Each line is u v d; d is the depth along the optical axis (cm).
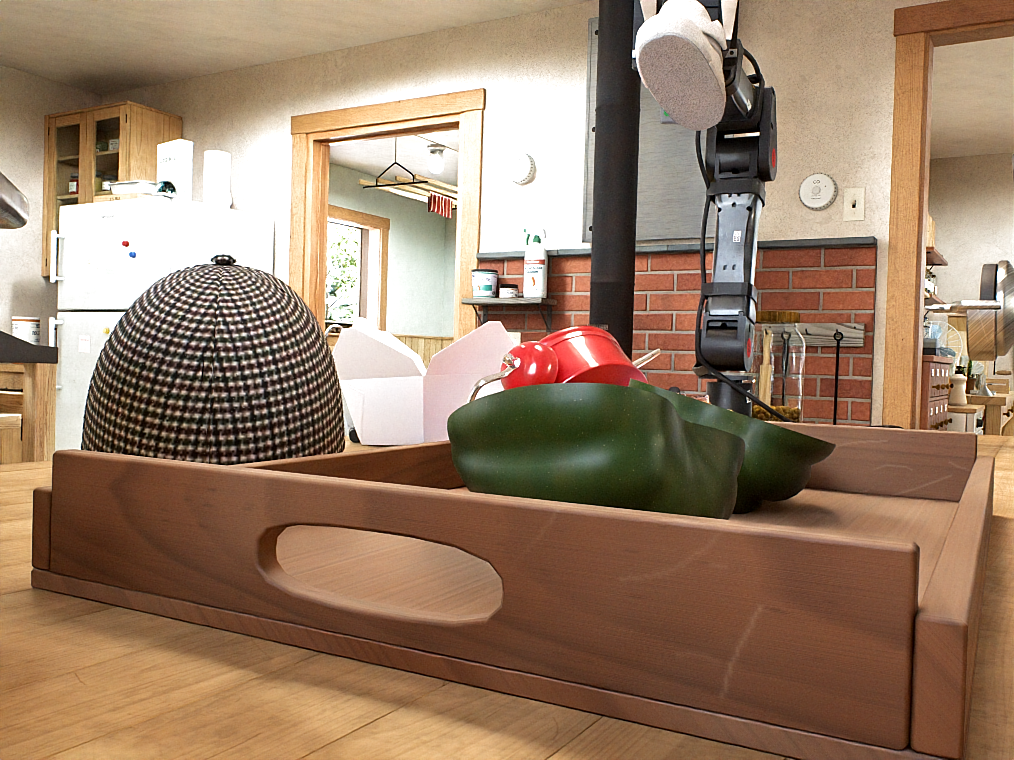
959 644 18.7
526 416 33.0
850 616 19.7
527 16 381.7
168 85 493.7
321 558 36.0
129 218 400.6
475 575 33.9
